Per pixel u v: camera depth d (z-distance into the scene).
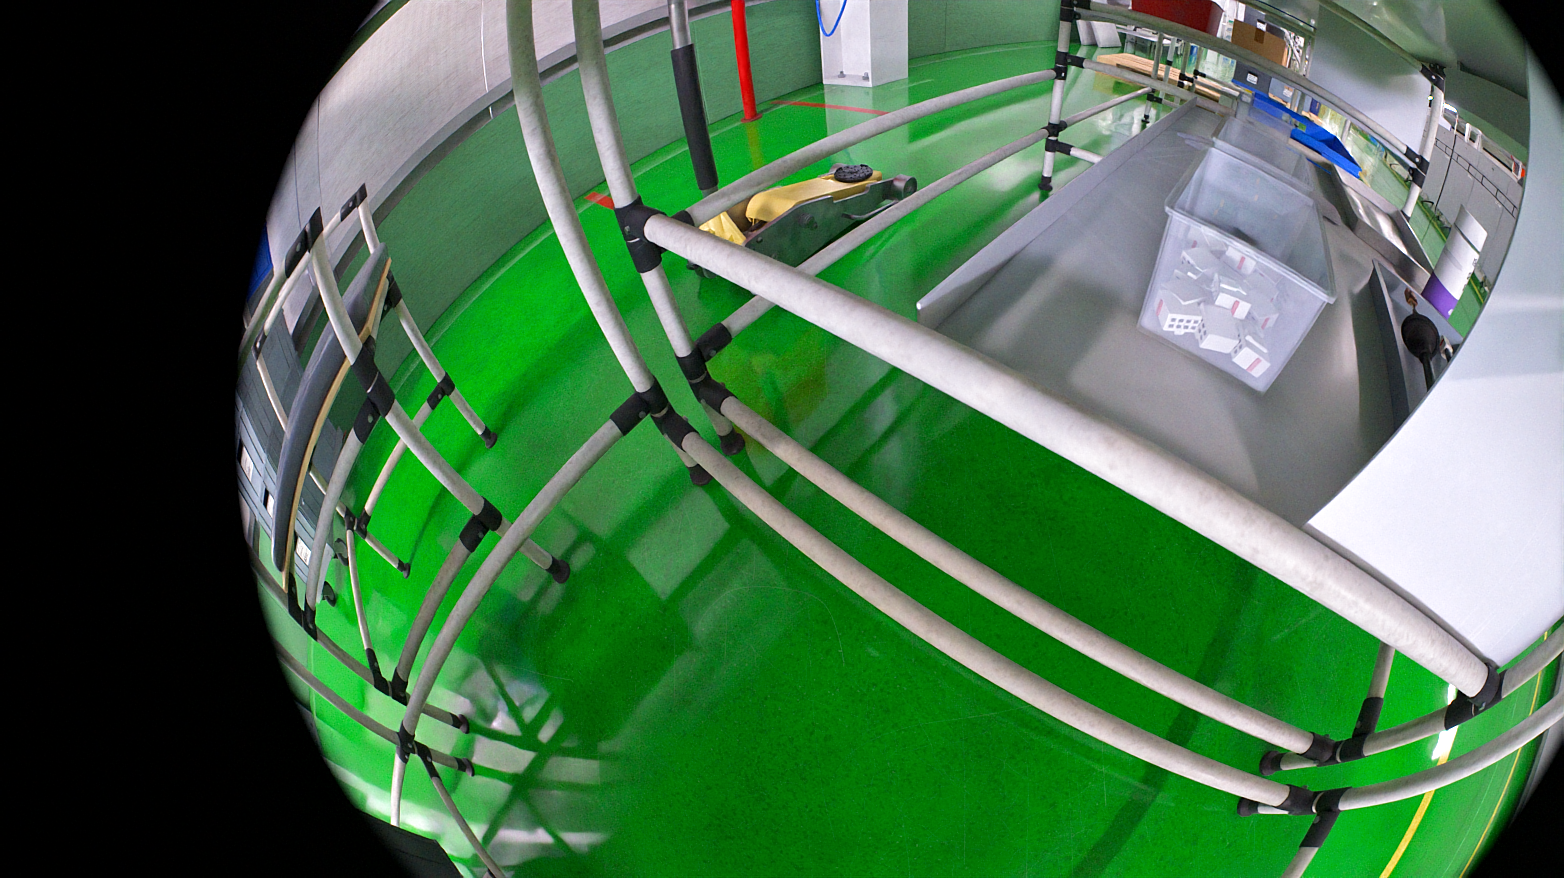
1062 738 0.487
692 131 0.642
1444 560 0.134
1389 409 0.284
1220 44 0.673
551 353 0.875
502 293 1.065
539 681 0.458
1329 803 0.224
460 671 0.410
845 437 0.751
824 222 0.998
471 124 0.791
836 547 0.482
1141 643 0.558
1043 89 2.111
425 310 0.955
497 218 1.129
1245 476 0.247
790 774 0.450
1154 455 0.220
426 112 0.494
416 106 0.407
